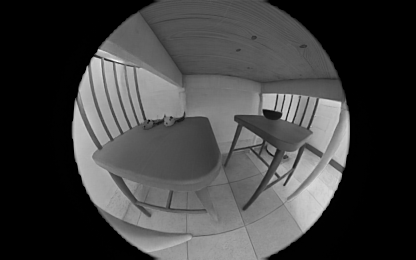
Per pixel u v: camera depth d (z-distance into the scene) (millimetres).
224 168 611
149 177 75
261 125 274
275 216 196
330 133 300
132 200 145
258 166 592
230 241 139
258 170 550
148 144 147
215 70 361
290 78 247
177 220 230
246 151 815
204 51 182
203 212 186
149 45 74
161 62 139
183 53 181
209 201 156
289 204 220
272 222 172
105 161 67
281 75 258
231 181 488
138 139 165
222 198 372
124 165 78
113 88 219
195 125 270
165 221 209
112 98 228
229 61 248
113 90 223
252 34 87
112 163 71
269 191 356
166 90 506
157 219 205
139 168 83
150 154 117
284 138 167
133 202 147
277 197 297
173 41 114
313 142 544
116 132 277
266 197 324
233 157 737
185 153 129
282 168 508
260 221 201
